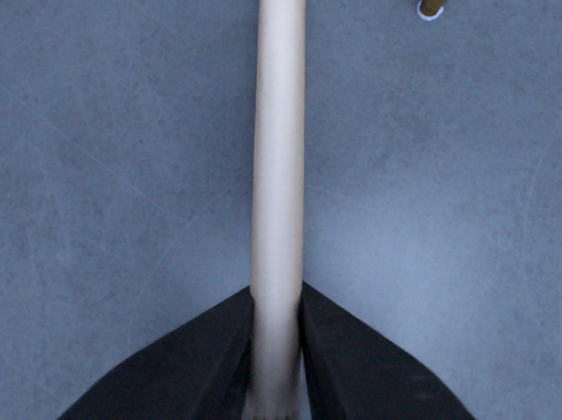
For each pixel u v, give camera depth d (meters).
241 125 0.211
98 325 0.196
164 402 0.059
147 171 0.208
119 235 0.203
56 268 0.201
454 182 0.201
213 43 0.219
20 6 0.228
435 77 0.211
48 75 0.220
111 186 0.208
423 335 0.190
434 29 0.216
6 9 0.228
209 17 0.222
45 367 0.193
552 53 0.211
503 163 0.202
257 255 0.106
